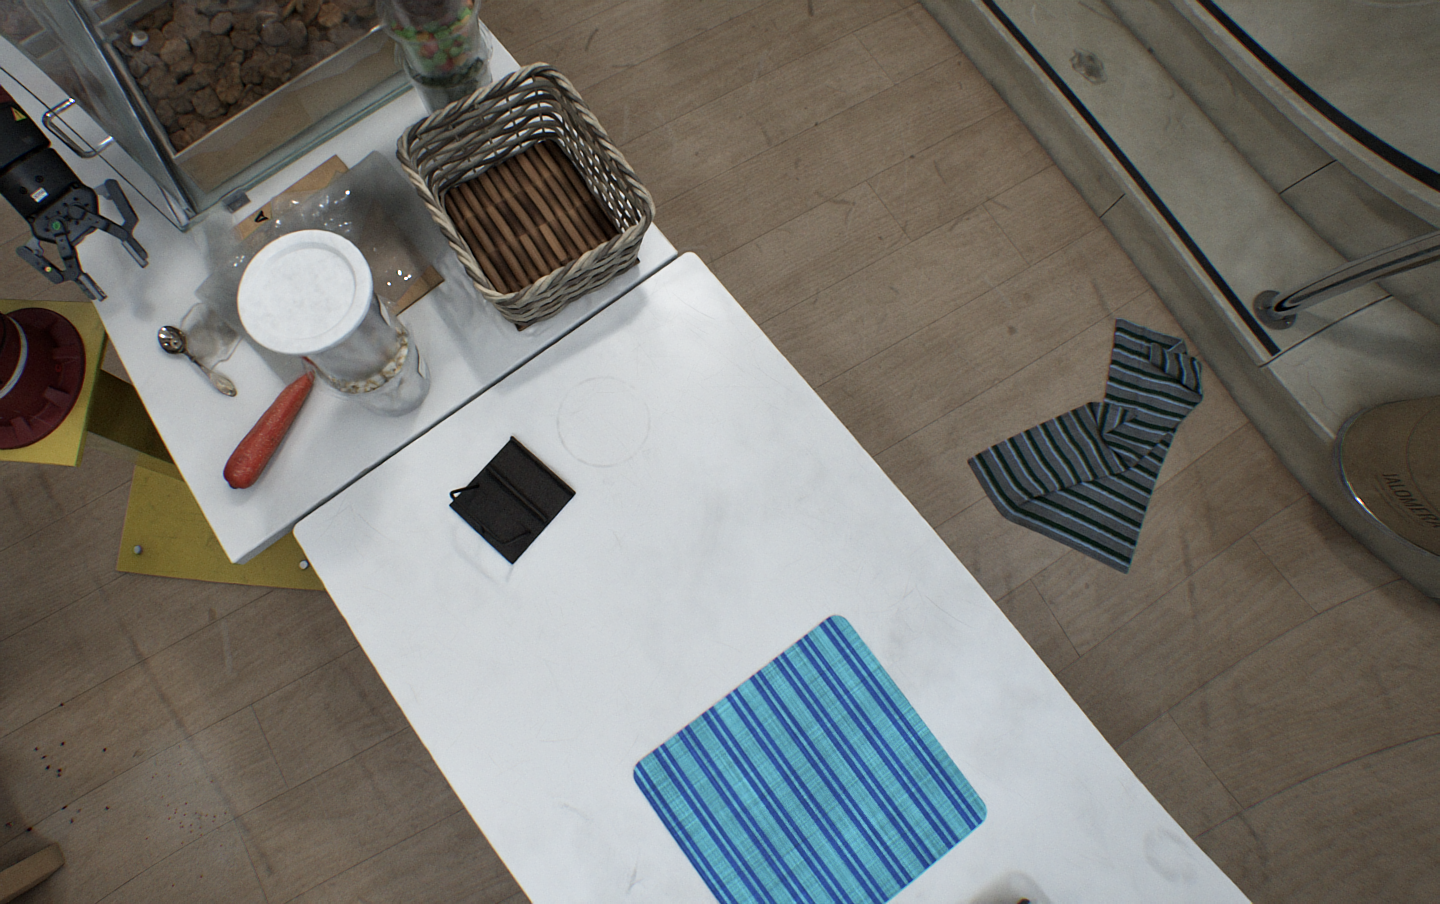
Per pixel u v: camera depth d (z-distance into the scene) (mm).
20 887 1468
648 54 2105
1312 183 1687
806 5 2147
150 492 1760
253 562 1712
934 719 851
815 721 852
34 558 1729
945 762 836
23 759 1604
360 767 1597
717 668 871
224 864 1539
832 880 802
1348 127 1603
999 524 1726
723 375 971
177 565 1711
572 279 914
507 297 862
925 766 835
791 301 1889
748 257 1925
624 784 837
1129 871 801
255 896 1521
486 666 875
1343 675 1621
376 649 882
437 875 1533
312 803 1575
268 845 1549
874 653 873
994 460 1767
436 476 939
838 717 852
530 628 886
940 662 869
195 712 1629
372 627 889
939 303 1882
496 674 873
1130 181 1774
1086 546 1706
